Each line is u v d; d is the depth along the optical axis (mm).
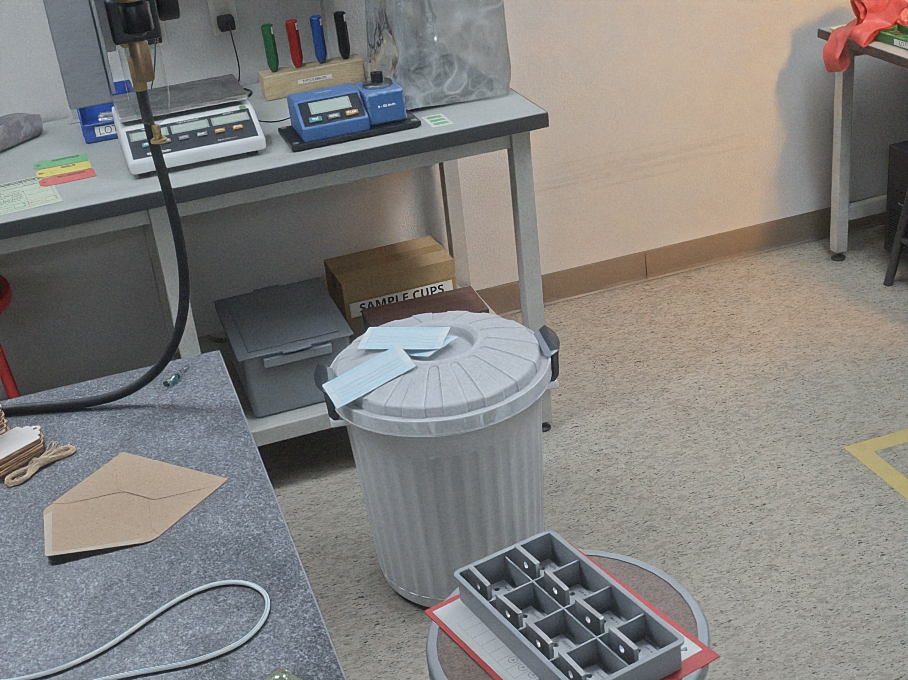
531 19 3601
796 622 2561
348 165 2796
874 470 3003
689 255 4084
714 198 4032
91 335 3565
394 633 2660
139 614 1235
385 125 2877
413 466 2497
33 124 3115
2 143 3046
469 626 1637
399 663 2576
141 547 1335
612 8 3664
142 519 1382
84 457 1515
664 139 3890
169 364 1712
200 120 2839
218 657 1166
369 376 2517
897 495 2906
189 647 1183
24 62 3221
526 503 2626
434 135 2832
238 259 3612
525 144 2965
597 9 3651
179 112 2885
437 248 3567
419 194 3707
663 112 3852
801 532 2821
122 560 1318
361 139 2856
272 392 3117
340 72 3245
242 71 3403
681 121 3883
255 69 3412
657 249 4038
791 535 2816
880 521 2827
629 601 1587
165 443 1524
